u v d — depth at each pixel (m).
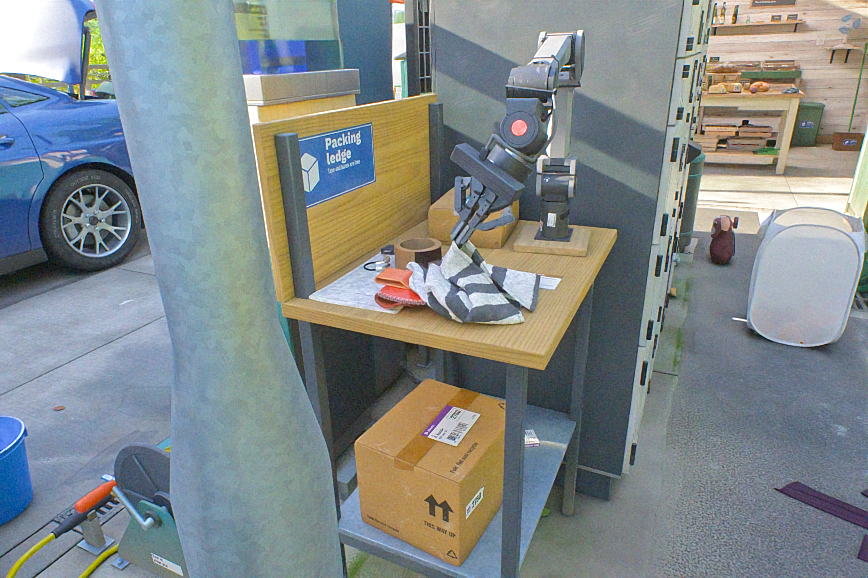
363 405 2.077
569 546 1.627
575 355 1.528
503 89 1.446
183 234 0.414
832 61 7.500
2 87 3.380
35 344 2.884
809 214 2.735
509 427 0.961
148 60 0.369
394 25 6.922
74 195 3.901
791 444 2.016
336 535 0.585
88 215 3.745
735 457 1.959
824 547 1.606
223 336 0.449
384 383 2.380
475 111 1.498
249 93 1.376
